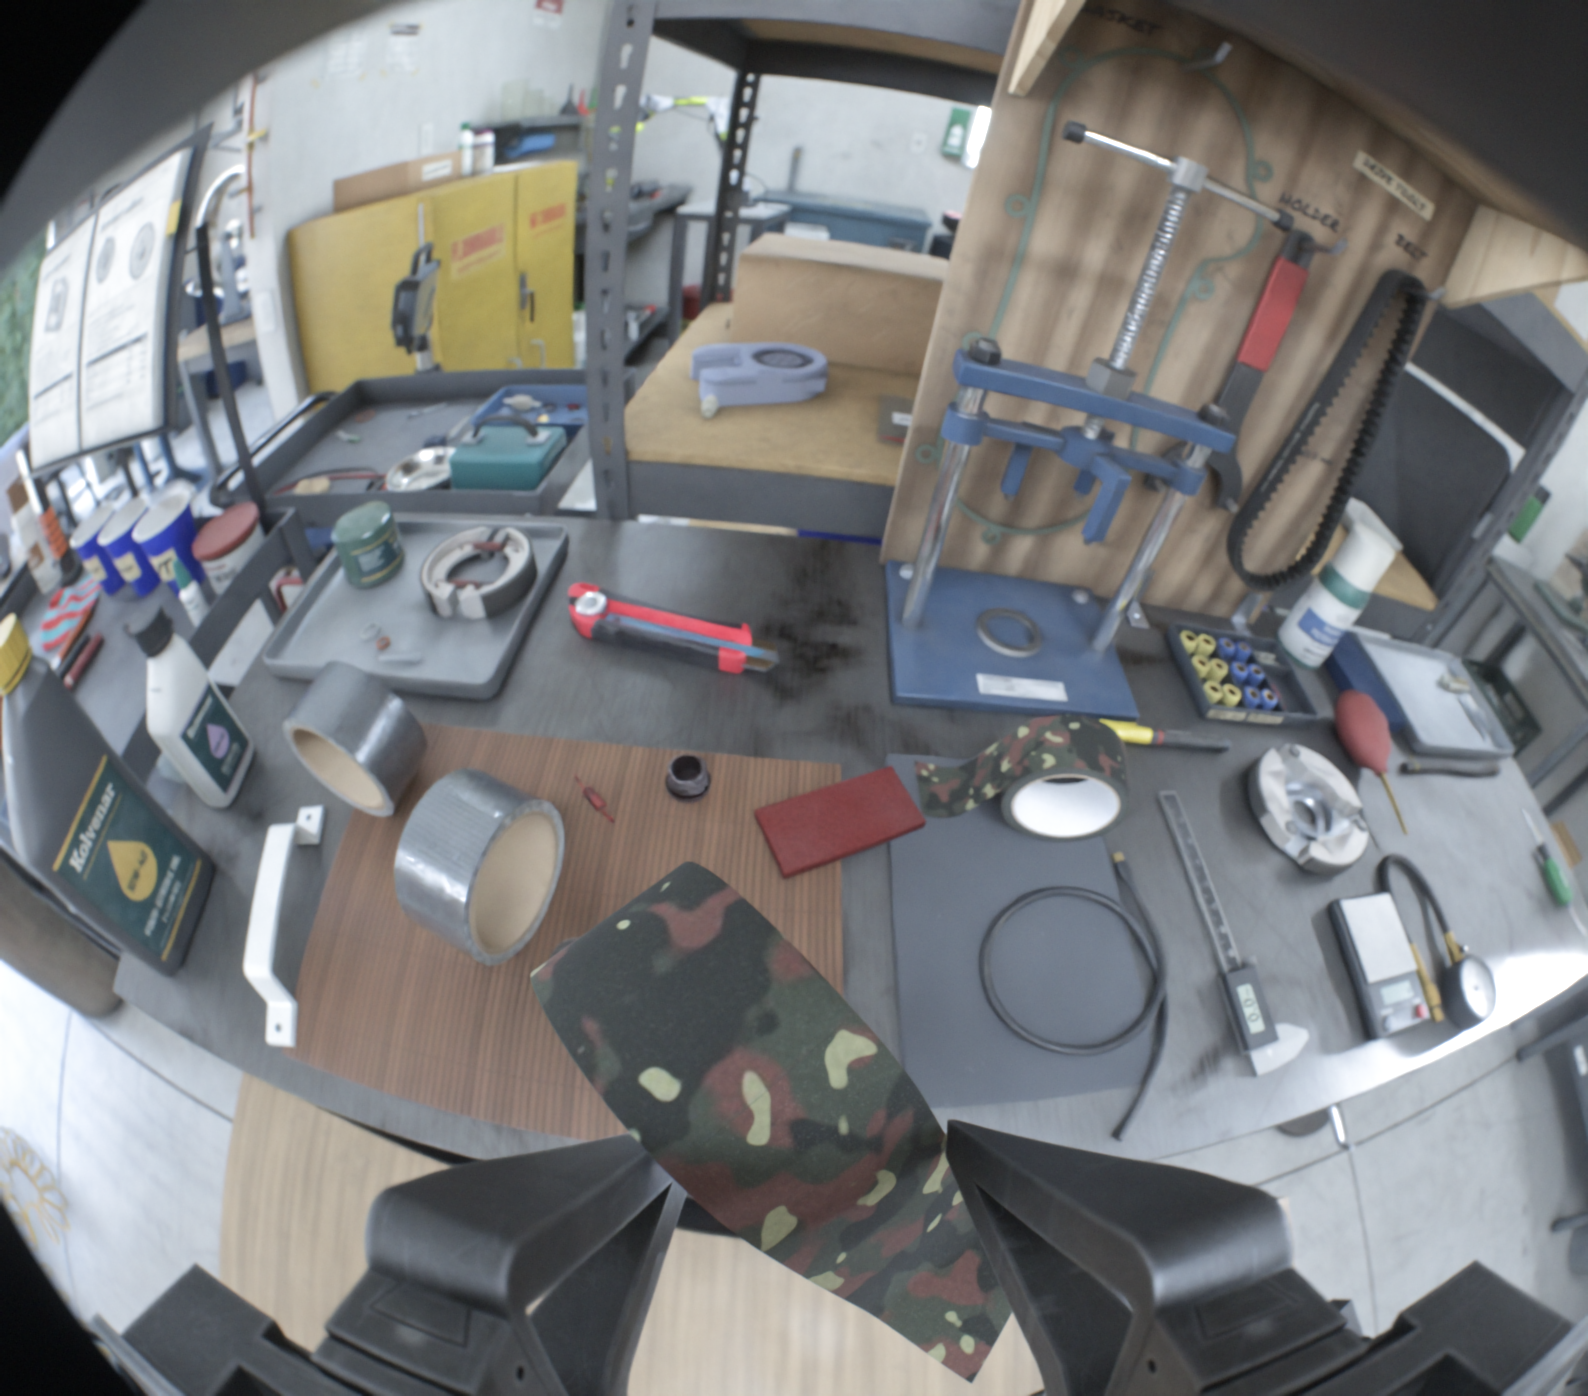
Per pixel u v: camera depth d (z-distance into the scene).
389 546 0.445
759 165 2.450
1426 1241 0.843
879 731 0.476
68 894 0.106
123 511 0.310
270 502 0.518
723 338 0.837
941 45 0.547
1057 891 0.405
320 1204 0.228
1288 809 0.483
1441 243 0.348
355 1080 0.218
